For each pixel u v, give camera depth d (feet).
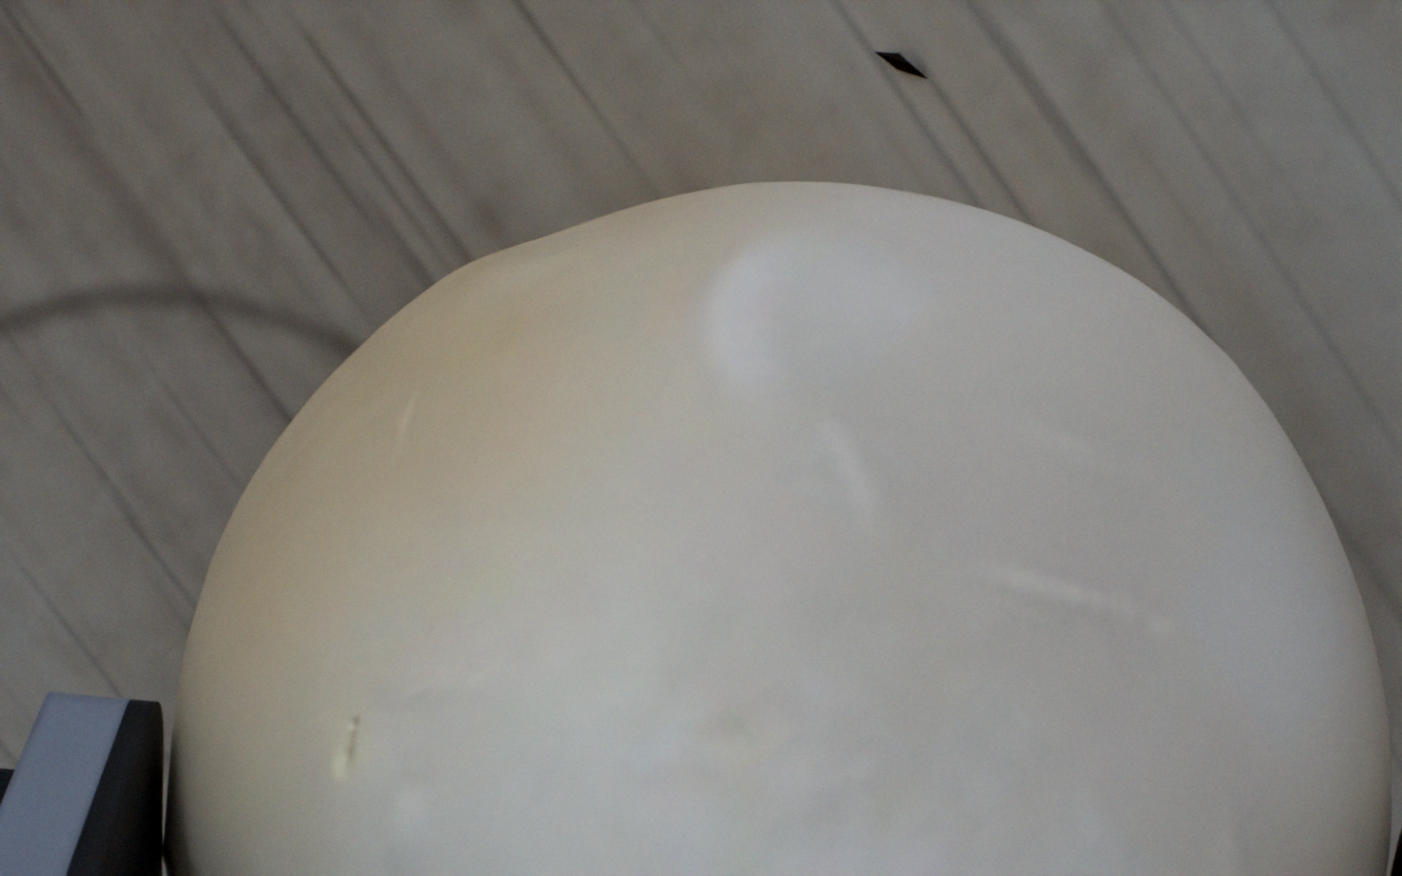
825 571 0.518
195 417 0.768
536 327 0.552
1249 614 0.564
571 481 0.525
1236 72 0.665
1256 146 0.672
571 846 0.508
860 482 0.526
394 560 0.535
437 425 0.546
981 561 0.531
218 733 0.560
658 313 0.544
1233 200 0.678
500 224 0.725
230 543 0.586
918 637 0.521
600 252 0.565
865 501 0.524
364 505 0.547
